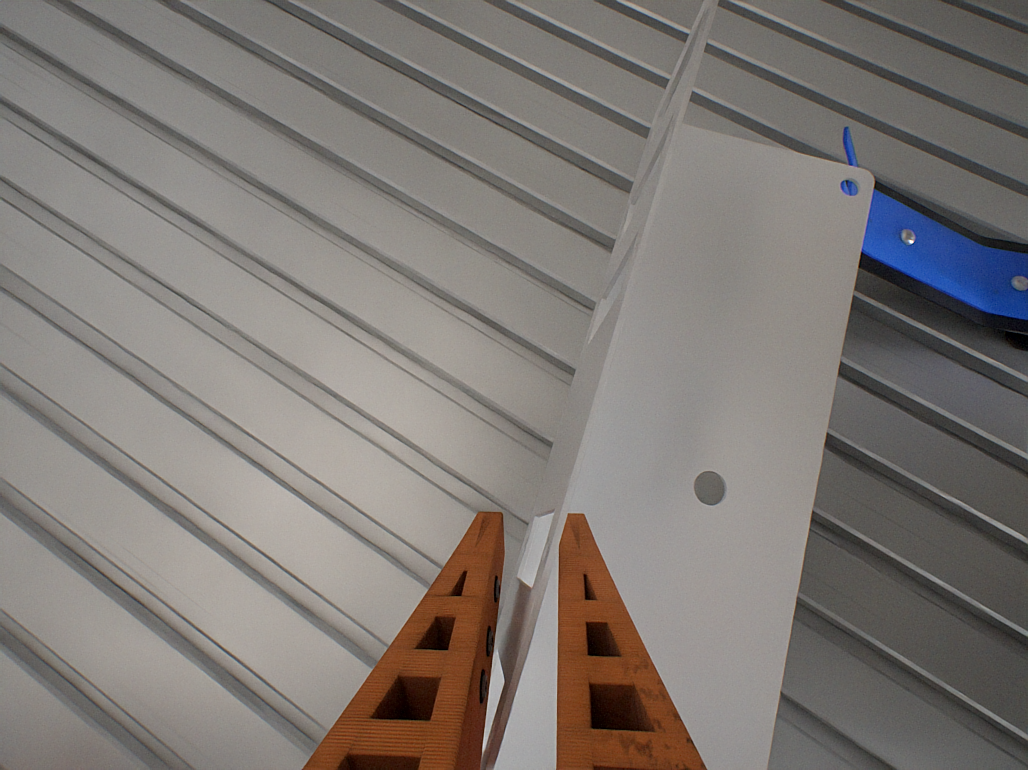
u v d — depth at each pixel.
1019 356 0.293
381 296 0.302
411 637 0.069
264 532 0.263
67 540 0.274
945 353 0.303
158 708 0.240
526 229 0.316
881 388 0.293
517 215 0.319
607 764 0.054
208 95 0.347
